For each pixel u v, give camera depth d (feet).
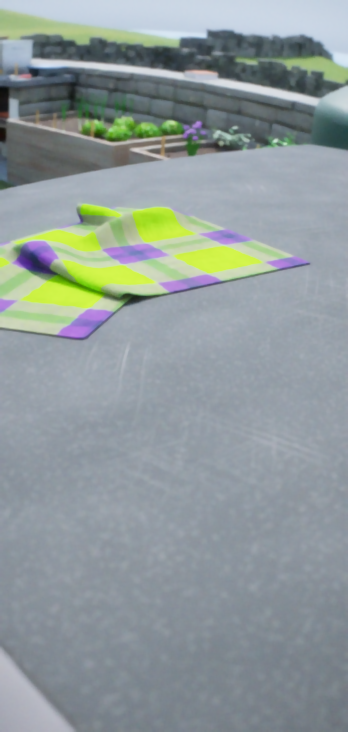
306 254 1.460
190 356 0.969
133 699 0.441
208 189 2.203
